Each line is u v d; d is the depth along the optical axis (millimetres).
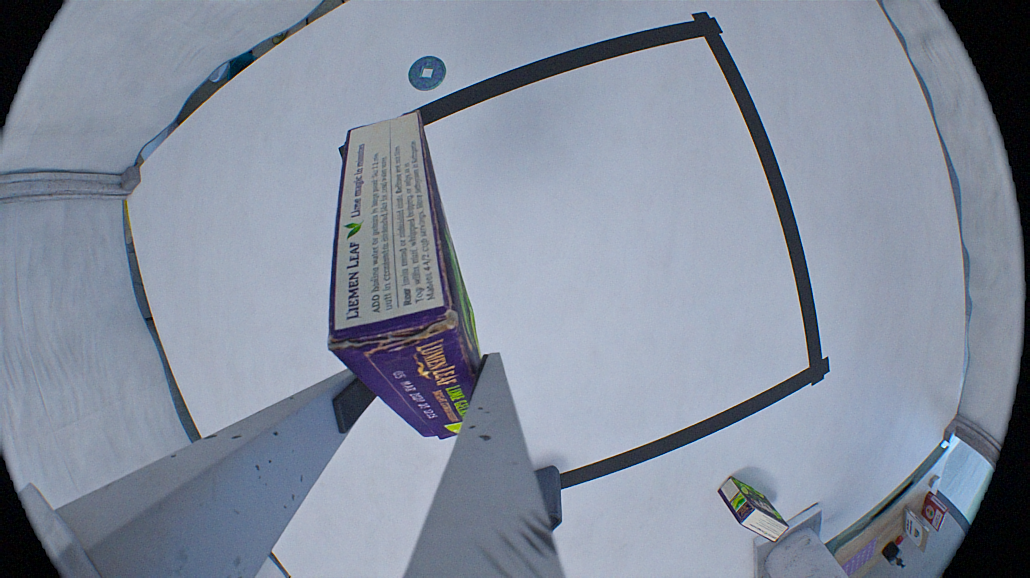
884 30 284
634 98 357
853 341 361
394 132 116
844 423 375
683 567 422
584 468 413
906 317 346
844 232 347
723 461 397
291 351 429
